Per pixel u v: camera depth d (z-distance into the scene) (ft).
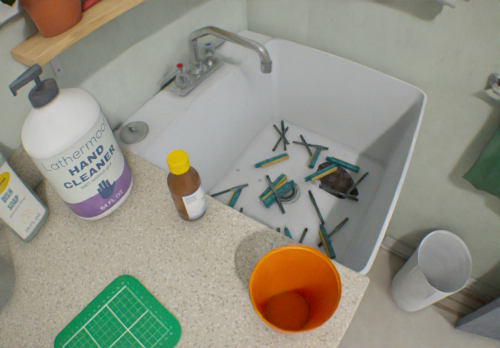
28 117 1.130
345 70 2.754
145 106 2.334
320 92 3.087
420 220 3.764
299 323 1.222
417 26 2.144
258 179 3.154
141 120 2.237
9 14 1.043
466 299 3.885
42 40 1.169
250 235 1.486
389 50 2.478
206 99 2.425
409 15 2.116
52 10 1.046
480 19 1.715
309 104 3.271
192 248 1.449
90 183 1.337
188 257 1.422
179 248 1.449
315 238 2.749
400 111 2.703
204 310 1.271
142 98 2.332
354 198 2.955
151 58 2.213
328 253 2.530
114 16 1.331
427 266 4.082
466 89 2.244
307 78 3.056
